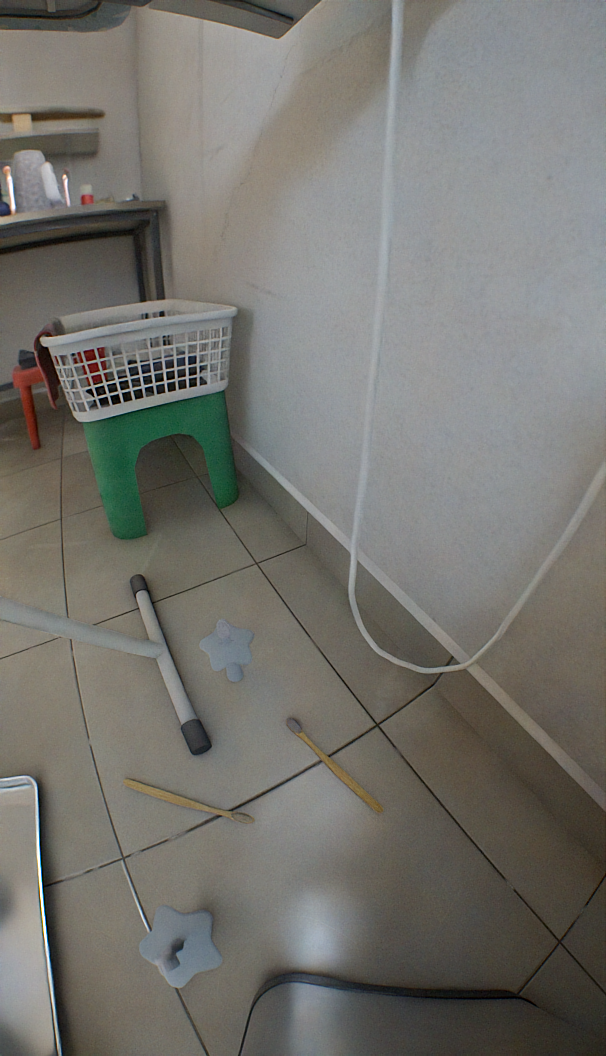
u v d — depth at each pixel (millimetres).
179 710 461
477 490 370
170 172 815
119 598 646
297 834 358
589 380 228
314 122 332
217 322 602
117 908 263
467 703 468
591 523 264
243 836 353
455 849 334
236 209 583
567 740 329
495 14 123
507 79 153
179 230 895
